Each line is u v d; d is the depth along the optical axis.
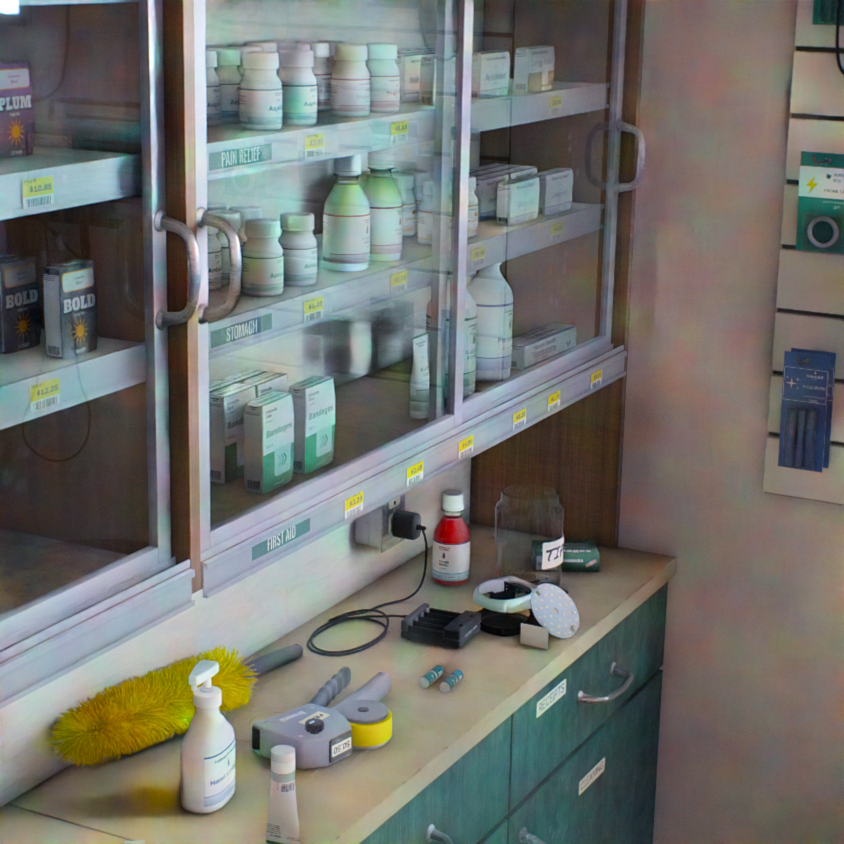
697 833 3.110
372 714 2.195
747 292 2.858
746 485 2.930
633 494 3.027
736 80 2.793
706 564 2.993
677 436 2.967
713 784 3.075
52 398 1.665
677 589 3.027
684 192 2.871
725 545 2.970
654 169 2.885
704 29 2.798
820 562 2.900
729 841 3.085
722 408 2.920
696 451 2.957
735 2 2.767
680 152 2.859
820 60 2.707
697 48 2.810
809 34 2.707
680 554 3.011
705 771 3.077
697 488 2.971
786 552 2.923
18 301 1.730
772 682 2.984
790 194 2.773
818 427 2.762
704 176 2.850
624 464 3.022
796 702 2.972
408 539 2.670
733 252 2.855
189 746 2.000
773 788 3.025
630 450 3.012
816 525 2.889
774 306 2.843
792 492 2.876
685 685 3.059
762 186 2.810
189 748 1.999
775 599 2.950
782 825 3.032
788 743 2.995
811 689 2.955
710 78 2.811
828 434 2.794
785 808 3.023
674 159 2.866
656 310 2.936
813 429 2.755
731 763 3.051
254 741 2.166
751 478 2.923
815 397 2.751
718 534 2.971
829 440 2.796
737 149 2.816
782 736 2.997
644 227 2.915
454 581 2.742
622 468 3.026
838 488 2.839
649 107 2.867
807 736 2.976
